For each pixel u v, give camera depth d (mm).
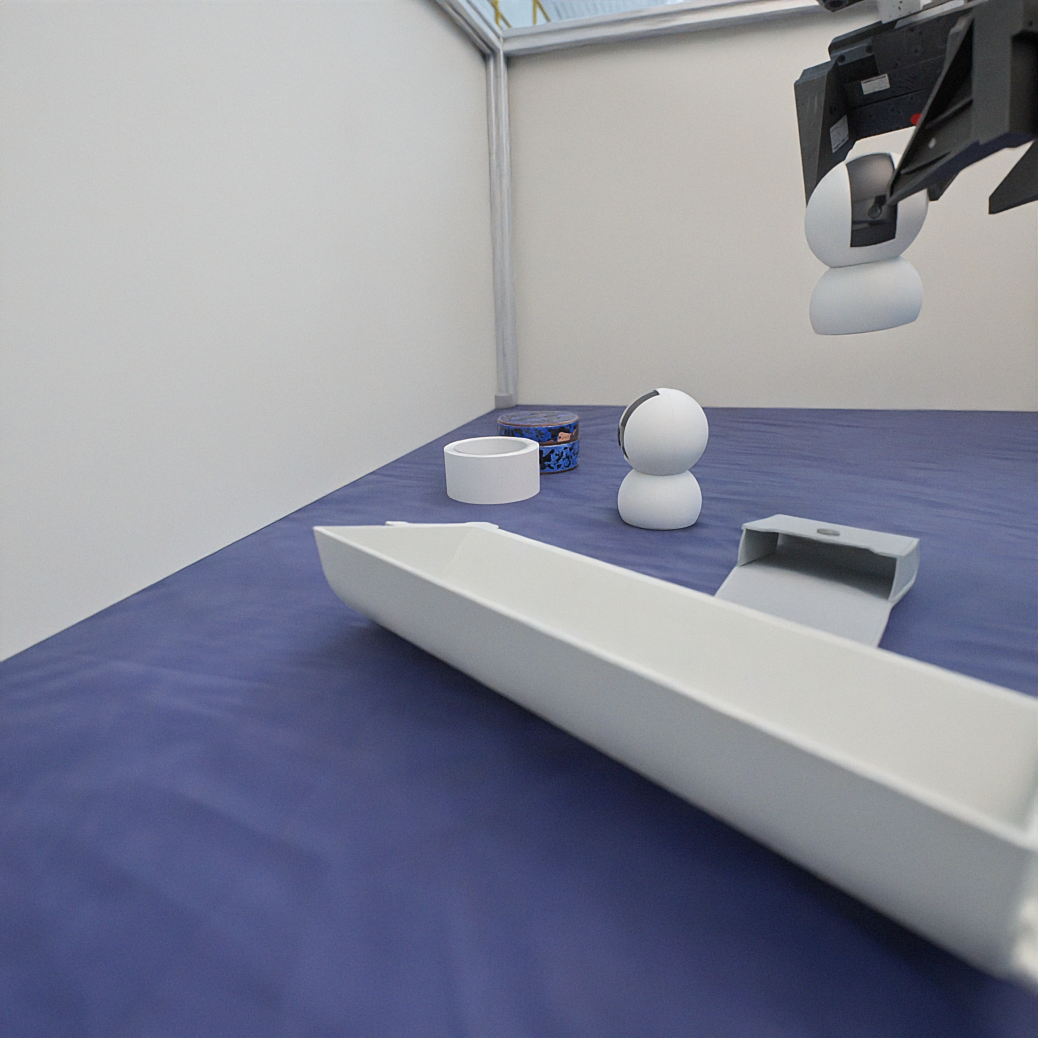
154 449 468
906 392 1063
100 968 197
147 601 447
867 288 441
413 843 239
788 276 1055
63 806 262
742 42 970
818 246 455
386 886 221
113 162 421
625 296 1136
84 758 290
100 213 415
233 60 517
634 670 212
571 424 739
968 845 151
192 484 505
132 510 453
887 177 417
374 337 763
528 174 1115
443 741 294
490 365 1173
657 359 1156
